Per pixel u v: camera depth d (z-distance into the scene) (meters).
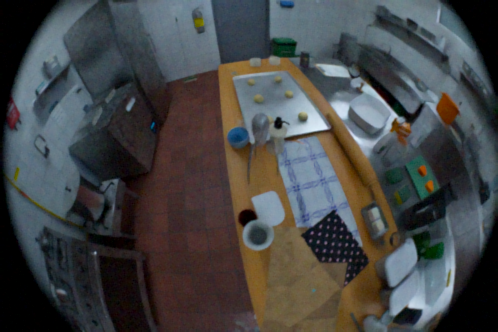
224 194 1.414
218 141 1.768
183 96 2.374
